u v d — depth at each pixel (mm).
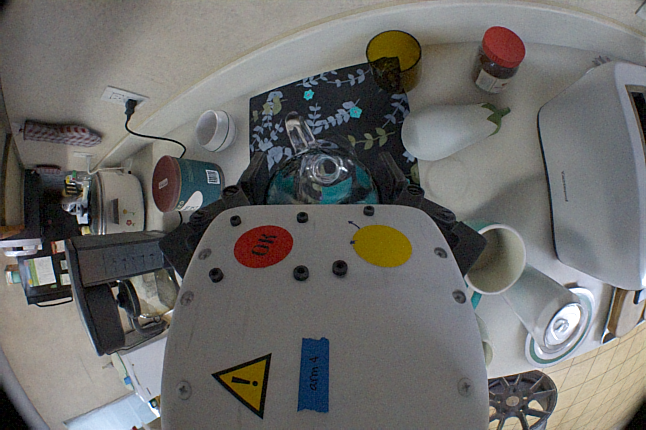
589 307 179
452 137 246
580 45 171
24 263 542
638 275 57
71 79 202
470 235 98
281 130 411
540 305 142
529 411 477
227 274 61
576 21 127
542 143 233
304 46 315
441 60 305
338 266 61
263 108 429
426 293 57
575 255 171
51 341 771
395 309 52
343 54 346
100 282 274
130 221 563
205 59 322
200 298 54
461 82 294
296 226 80
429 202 117
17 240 335
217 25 248
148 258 460
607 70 75
